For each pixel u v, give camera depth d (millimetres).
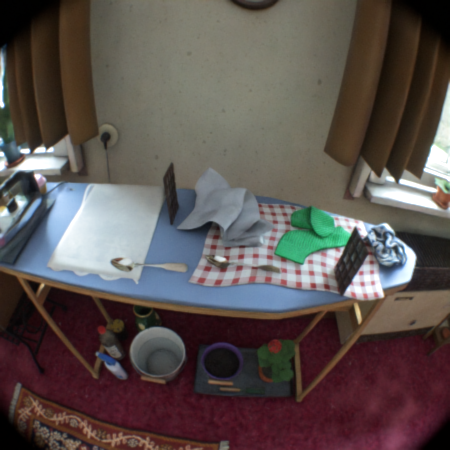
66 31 322
